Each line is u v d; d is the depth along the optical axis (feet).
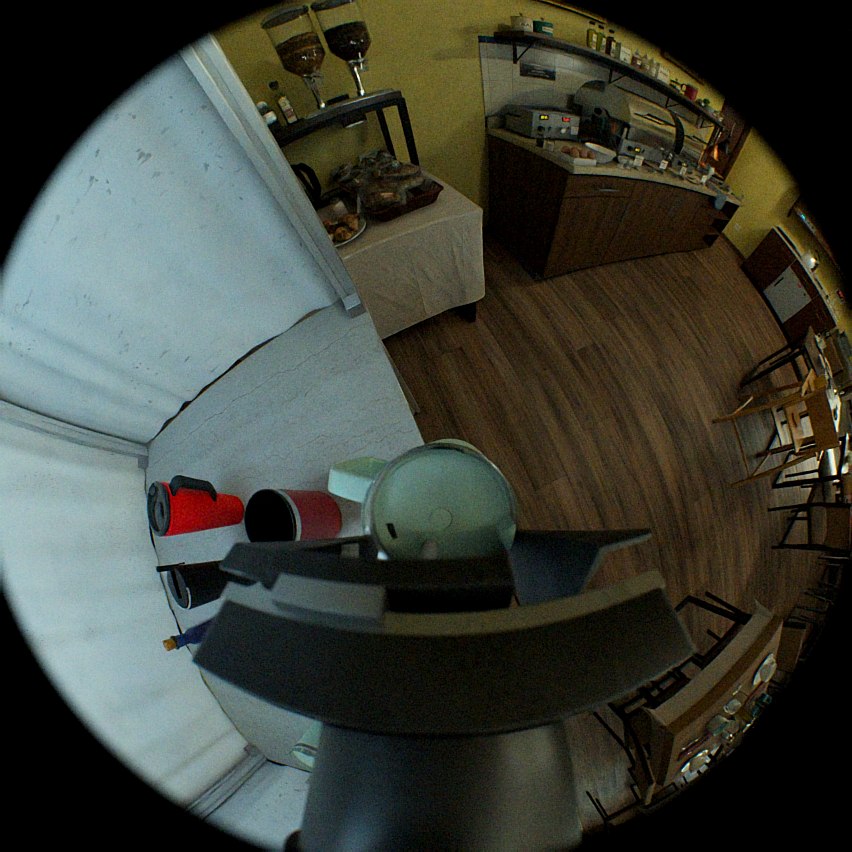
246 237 1.034
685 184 1.662
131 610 1.001
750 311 3.370
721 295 3.751
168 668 0.948
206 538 1.565
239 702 1.138
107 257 0.479
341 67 0.975
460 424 4.272
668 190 2.012
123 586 1.064
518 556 0.371
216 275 1.106
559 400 4.081
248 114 0.338
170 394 1.742
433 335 4.740
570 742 2.131
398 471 0.432
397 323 3.875
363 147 2.512
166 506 0.893
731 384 3.302
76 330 0.575
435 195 2.282
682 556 2.914
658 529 3.199
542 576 0.264
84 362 0.791
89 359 0.820
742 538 2.463
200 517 1.129
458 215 2.324
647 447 3.587
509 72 1.245
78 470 0.983
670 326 3.947
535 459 3.939
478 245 2.849
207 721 0.836
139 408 1.575
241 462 1.647
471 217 2.386
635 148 1.652
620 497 3.513
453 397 4.397
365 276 2.779
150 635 1.034
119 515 1.368
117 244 0.483
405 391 3.418
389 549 0.433
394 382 1.575
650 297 4.184
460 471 0.417
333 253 1.297
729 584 2.284
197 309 1.259
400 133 2.416
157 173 0.350
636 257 4.489
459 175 3.523
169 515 0.898
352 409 1.581
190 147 0.361
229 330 1.595
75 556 0.649
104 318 0.724
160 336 1.185
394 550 0.431
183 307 1.163
